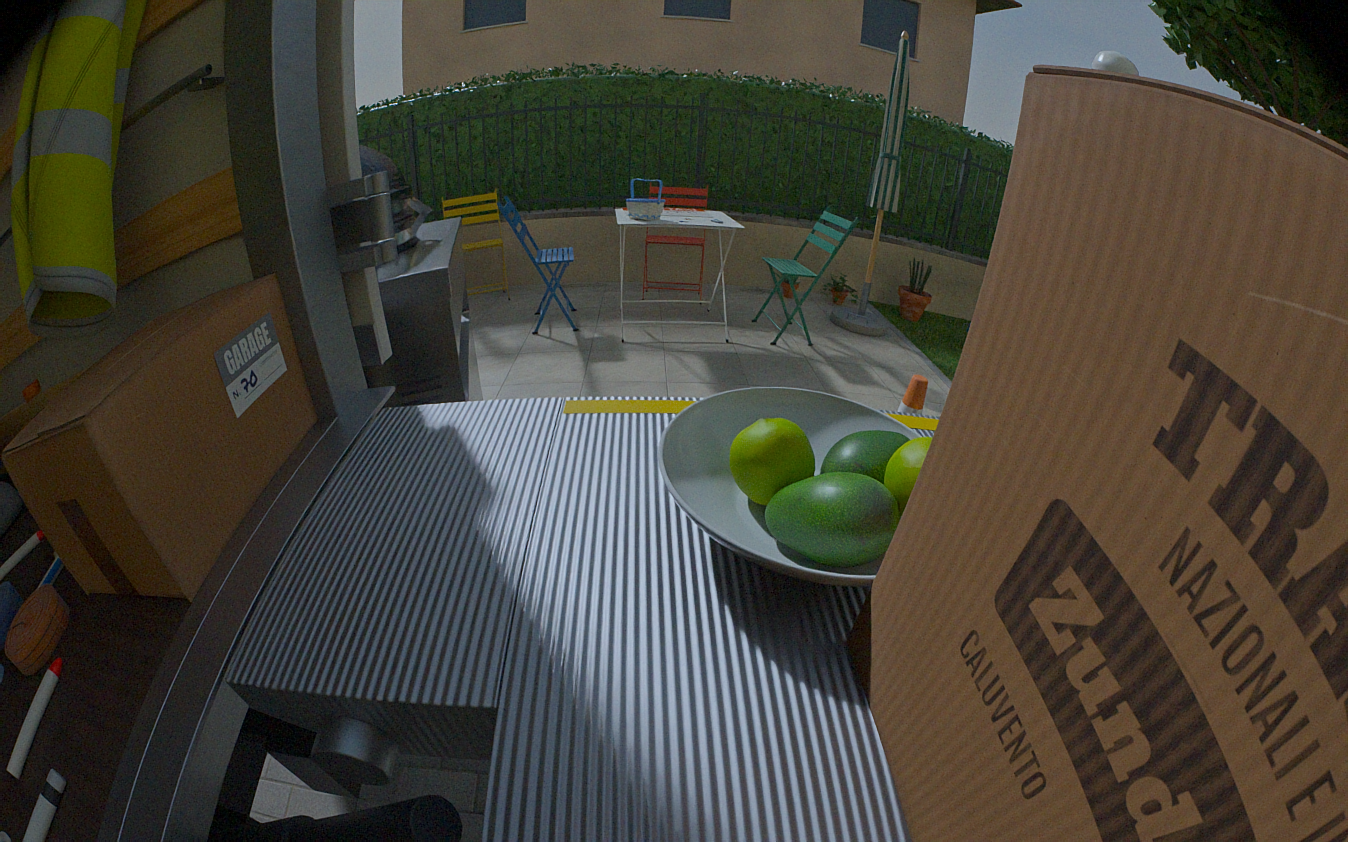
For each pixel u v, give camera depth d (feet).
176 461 1.003
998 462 0.592
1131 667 0.379
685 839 0.821
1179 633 0.319
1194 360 0.269
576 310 10.463
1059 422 0.470
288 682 0.969
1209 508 0.280
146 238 1.097
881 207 8.557
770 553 1.228
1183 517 0.311
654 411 1.792
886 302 12.668
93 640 0.940
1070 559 0.473
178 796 0.728
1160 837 0.301
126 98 0.577
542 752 0.924
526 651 1.082
